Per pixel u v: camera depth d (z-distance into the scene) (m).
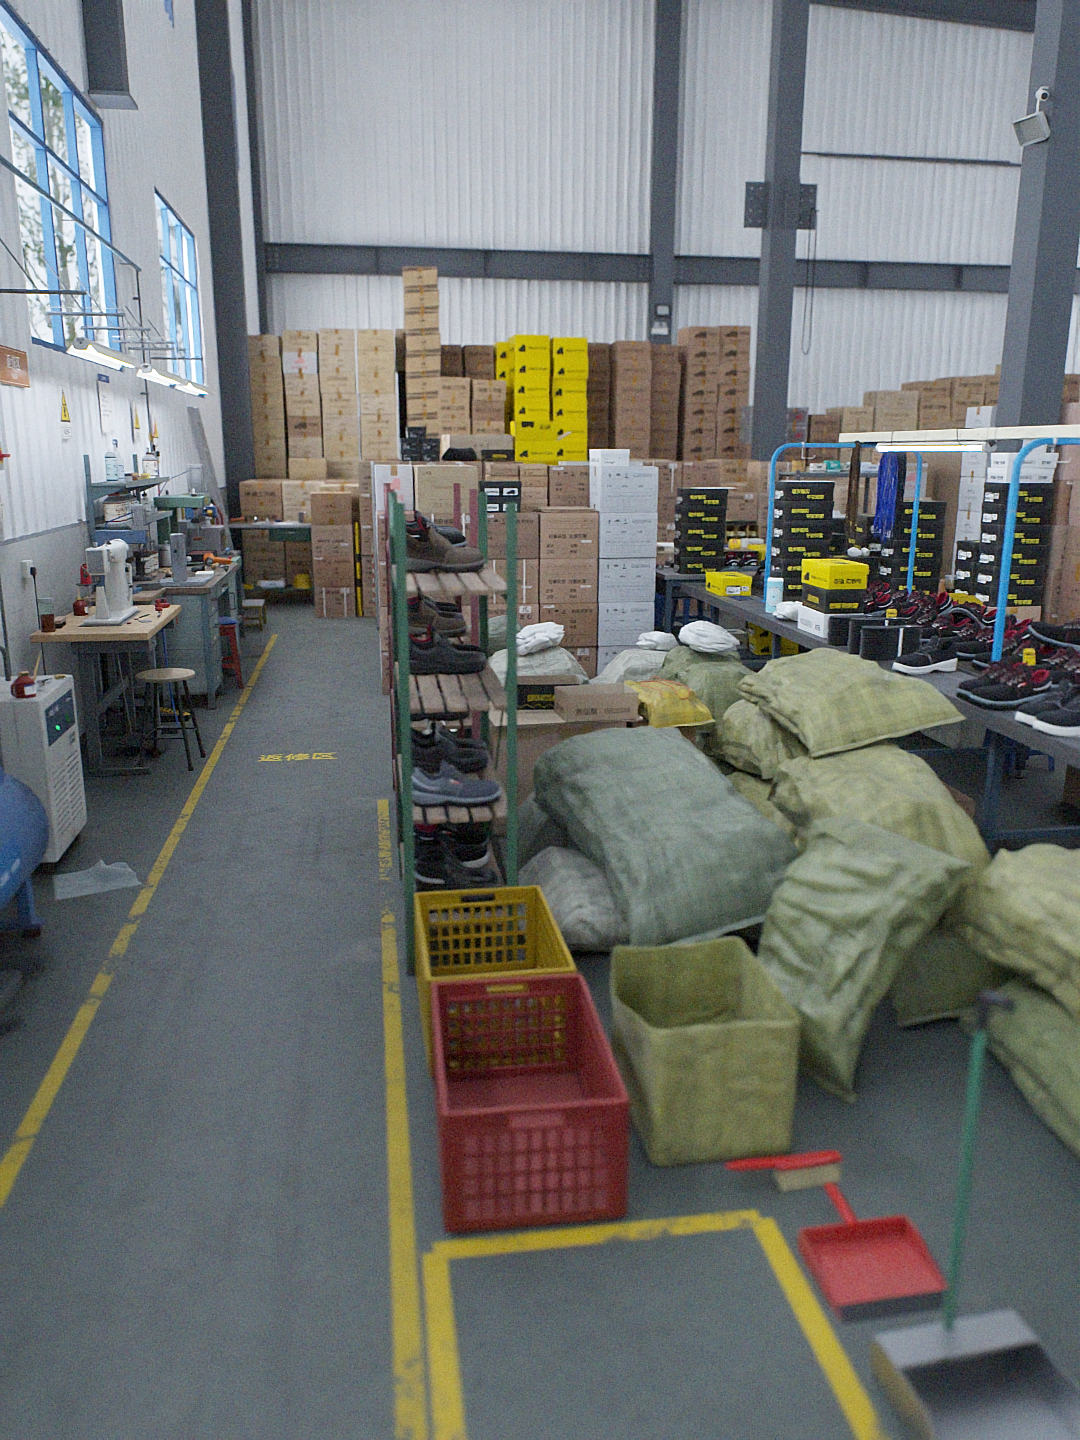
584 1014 2.871
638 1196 2.513
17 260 5.713
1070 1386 1.903
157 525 8.485
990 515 6.509
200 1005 3.372
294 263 18.770
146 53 9.389
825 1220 2.437
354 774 5.790
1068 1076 2.618
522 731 4.776
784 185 13.798
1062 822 5.074
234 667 7.836
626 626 7.821
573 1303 2.197
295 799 5.370
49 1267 2.289
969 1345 1.976
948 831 3.328
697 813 3.711
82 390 6.939
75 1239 2.370
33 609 5.722
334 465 14.393
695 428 15.644
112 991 3.458
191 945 3.781
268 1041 3.168
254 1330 2.127
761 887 3.583
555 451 11.681
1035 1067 2.755
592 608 7.740
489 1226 2.387
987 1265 2.304
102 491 6.827
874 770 3.576
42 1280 2.253
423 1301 2.201
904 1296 2.209
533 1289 2.233
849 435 6.871
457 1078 2.948
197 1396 1.978
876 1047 3.147
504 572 7.604
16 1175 2.578
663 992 3.020
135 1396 1.977
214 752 6.201
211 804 5.290
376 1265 2.298
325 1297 2.210
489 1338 2.109
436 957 3.698
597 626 7.826
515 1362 2.054
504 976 2.929
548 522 7.564
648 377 15.048
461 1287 2.238
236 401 13.492
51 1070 3.015
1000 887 2.882
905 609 6.006
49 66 6.539
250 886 4.295
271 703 7.412
